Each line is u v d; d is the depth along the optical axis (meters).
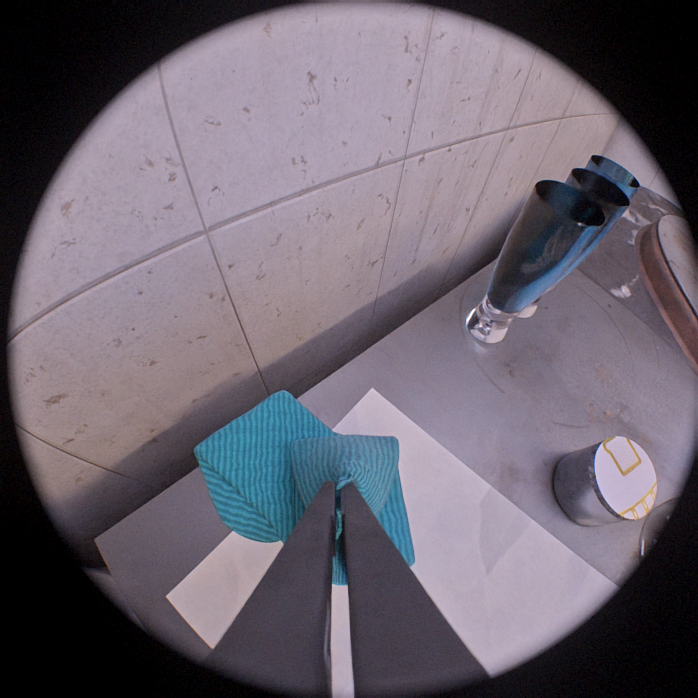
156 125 0.138
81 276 0.163
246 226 0.223
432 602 0.050
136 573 0.175
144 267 0.189
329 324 0.416
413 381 0.272
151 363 0.248
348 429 0.243
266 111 0.172
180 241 0.195
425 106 0.251
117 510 0.368
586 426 0.263
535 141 0.441
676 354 0.323
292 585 0.057
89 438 0.252
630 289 0.382
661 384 0.297
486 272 0.358
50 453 0.226
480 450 0.244
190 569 0.182
